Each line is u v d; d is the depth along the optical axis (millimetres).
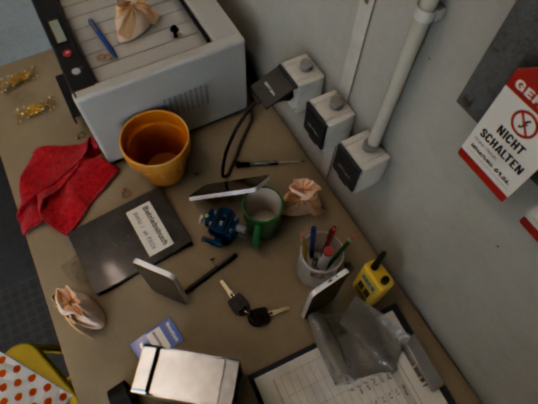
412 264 788
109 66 878
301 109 824
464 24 461
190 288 848
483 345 692
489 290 617
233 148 1020
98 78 862
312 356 797
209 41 905
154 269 699
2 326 1537
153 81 849
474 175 545
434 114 563
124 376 777
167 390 614
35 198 924
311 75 776
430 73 538
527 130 403
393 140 673
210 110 1005
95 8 959
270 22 892
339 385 774
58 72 1119
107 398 759
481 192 547
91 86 812
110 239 887
